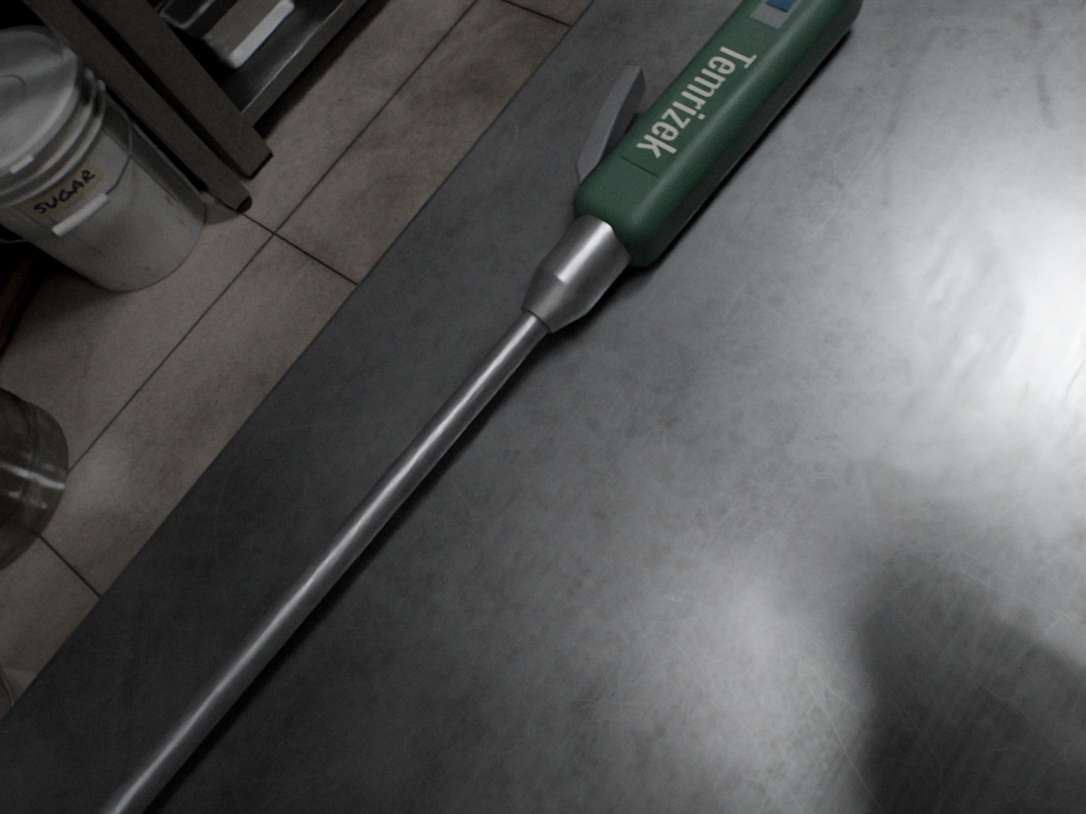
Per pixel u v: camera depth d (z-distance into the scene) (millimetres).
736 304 262
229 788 236
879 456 235
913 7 293
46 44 1280
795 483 237
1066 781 197
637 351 263
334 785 230
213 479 277
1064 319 239
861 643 217
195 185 1576
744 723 215
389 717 235
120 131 1327
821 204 270
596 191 260
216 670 236
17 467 1283
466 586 245
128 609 265
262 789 234
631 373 261
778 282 262
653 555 237
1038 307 242
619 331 267
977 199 259
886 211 264
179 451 1348
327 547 241
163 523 275
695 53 306
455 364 275
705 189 267
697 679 222
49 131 1194
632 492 246
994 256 251
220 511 272
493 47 1556
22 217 1283
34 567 1319
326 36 1546
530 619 237
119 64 1216
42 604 1290
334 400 279
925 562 222
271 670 247
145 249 1432
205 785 238
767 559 230
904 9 294
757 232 271
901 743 206
